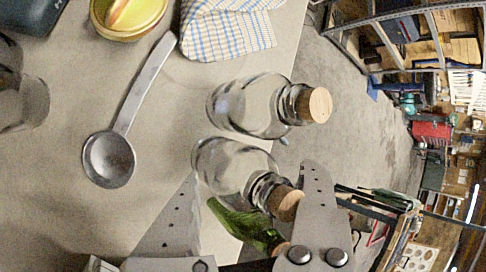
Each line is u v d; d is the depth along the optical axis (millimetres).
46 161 87
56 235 88
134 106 112
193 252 57
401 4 872
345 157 1820
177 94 141
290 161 1422
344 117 1740
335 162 1732
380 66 2157
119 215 122
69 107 97
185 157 150
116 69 114
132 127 126
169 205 74
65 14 80
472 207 2742
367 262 2979
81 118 103
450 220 829
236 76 165
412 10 760
